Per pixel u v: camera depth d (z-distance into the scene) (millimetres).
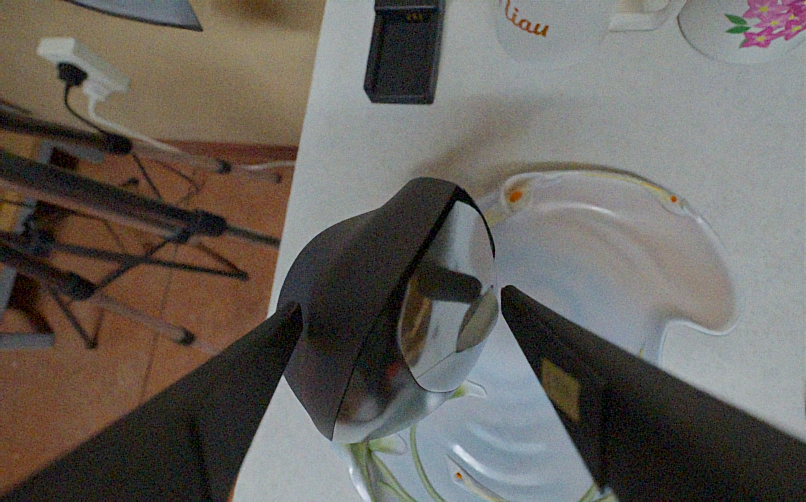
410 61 317
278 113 933
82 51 759
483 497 254
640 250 265
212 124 1043
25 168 365
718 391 250
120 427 62
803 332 247
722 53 277
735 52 272
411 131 321
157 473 57
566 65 300
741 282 259
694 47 292
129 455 56
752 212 265
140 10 331
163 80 855
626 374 67
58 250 927
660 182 279
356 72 340
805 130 268
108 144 564
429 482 262
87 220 1293
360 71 340
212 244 1192
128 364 1169
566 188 273
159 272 1208
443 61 327
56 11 676
